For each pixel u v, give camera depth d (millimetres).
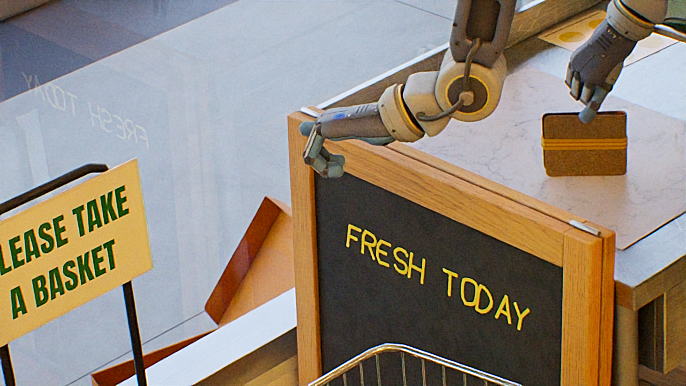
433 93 2069
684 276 2433
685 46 2953
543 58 2957
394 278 2649
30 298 2487
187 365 2896
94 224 2523
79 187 2487
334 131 2119
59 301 2522
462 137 2747
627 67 2906
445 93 2056
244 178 4572
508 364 2526
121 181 2532
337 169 2150
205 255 4272
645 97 2813
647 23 2428
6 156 4777
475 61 2037
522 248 2421
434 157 2560
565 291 2386
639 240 2462
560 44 2994
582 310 2374
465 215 2482
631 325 2425
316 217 2739
